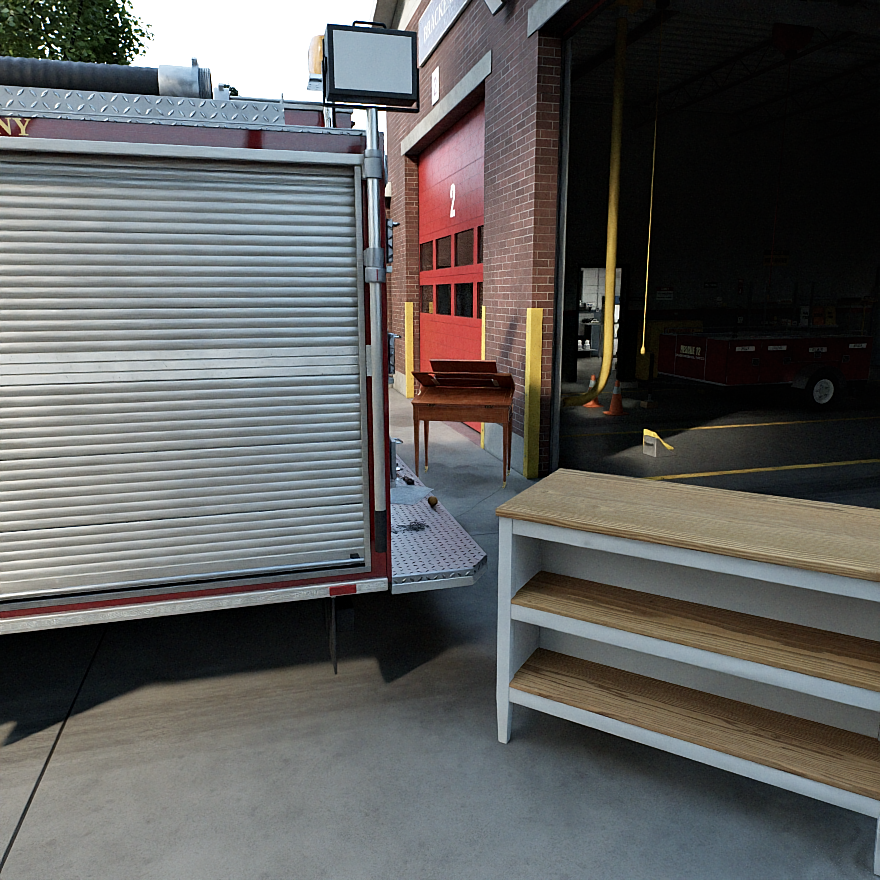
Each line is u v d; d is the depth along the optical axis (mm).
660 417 9067
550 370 5937
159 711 2692
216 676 2938
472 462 6661
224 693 2812
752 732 2147
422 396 5878
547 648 2651
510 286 6227
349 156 2229
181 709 2704
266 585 2461
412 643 3210
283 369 2362
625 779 2307
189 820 2133
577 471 2787
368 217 2240
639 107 11982
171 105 2125
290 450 2408
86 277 2157
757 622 2188
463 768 2363
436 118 8261
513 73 5882
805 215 13430
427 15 8288
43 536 2245
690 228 12838
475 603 3624
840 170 13437
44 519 2244
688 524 2143
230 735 2544
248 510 2411
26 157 2059
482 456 6906
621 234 12500
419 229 10316
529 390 5915
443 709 2699
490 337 6835
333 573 2514
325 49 2124
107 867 1959
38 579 2263
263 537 2437
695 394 11124
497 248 6501
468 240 11787
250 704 2736
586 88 11056
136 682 2894
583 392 11388
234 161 2209
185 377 2284
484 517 5019
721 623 2182
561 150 5640
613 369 14836
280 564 2468
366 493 2488
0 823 2123
